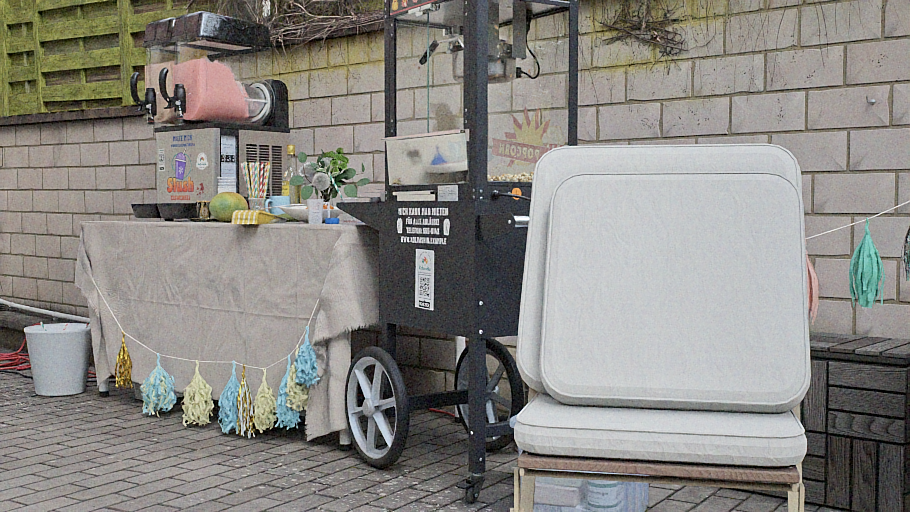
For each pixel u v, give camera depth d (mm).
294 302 3435
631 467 1383
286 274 3452
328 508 2723
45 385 4332
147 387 3894
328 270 3291
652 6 3409
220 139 4126
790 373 1454
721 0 3248
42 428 3712
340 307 3249
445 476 3049
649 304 1532
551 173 1720
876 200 2959
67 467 3153
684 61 3343
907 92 2892
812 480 2757
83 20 5925
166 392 3890
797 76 3097
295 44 4592
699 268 1539
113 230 4146
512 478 3027
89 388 4538
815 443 2737
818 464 2733
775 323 1486
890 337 2948
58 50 6180
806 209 3095
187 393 3708
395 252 3068
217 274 3703
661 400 1478
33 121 6085
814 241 3083
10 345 5835
